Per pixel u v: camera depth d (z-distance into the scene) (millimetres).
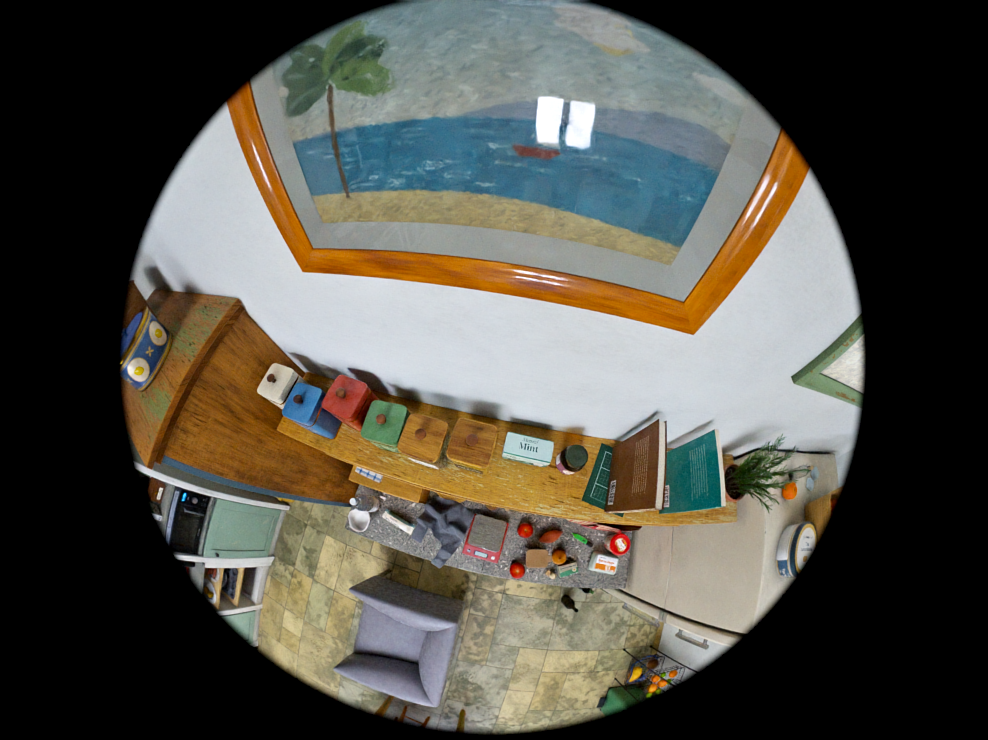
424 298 380
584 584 1029
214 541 992
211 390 460
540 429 733
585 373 456
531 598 1607
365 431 590
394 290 377
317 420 603
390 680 785
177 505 768
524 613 1537
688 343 328
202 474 418
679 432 591
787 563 319
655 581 836
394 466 664
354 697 903
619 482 579
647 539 1040
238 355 541
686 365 369
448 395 682
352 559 1707
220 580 935
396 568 1707
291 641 1131
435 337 462
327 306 449
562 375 479
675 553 801
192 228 296
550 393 549
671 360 369
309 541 1737
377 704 902
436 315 408
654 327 323
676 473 572
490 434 561
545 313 354
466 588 1652
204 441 434
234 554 1142
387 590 1228
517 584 1675
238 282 436
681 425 554
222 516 1124
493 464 677
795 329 233
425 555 1112
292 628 1221
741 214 158
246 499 1377
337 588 1543
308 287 409
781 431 474
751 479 444
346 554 1724
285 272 383
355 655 936
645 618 796
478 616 1521
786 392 344
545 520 1224
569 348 406
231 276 420
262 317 553
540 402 597
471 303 369
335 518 1886
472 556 1120
